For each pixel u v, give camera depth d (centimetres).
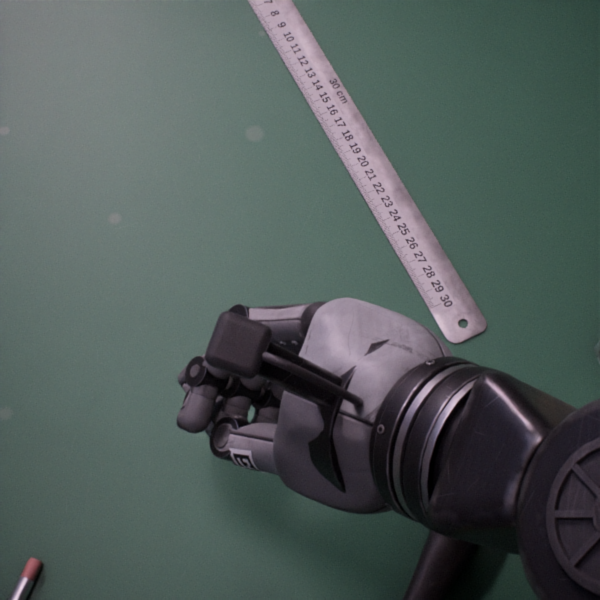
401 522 53.4
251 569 52.2
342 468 37.6
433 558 51.2
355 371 37.2
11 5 66.0
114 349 56.8
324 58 64.9
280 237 59.9
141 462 54.3
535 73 65.1
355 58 65.2
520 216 60.9
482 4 67.2
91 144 62.0
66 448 54.5
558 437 30.1
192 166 61.6
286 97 63.8
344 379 37.1
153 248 59.4
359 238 60.0
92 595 51.5
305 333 40.4
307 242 59.8
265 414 46.2
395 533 53.2
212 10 66.3
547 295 58.9
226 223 60.2
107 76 64.0
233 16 66.2
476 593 52.1
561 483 29.2
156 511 53.3
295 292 58.5
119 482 53.8
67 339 57.0
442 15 66.7
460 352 57.3
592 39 66.3
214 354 32.9
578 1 67.5
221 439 44.0
